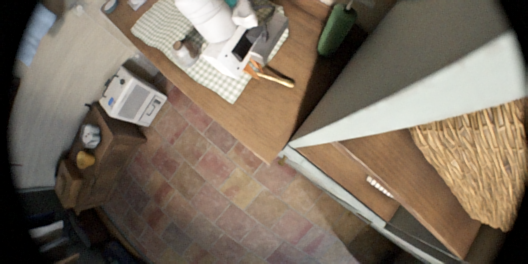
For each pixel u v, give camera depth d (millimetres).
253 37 269
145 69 1281
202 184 1306
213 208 1279
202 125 1374
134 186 1283
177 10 551
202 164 1329
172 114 1384
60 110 688
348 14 340
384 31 208
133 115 1100
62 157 832
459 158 119
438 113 51
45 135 617
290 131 489
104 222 1151
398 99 66
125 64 1056
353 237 1250
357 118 108
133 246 1158
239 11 278
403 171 181
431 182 179
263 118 493
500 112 56
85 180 847
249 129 489
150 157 1327
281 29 260
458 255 157
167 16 547
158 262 1176
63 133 779
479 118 78
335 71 518
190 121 1378
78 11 479
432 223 169
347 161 479
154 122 1372
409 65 66
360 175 473
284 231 1259
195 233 1241
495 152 69
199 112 1389
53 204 785
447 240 163
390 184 179
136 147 1251
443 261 196
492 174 81
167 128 1366
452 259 179
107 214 1198
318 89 508
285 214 1281
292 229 1263
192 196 1289
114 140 962
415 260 993
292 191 1309
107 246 988
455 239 162
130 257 1091
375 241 1239
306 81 511
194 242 1228
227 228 1256
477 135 82
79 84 761
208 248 1225
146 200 1269
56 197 815
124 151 1131
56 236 582
